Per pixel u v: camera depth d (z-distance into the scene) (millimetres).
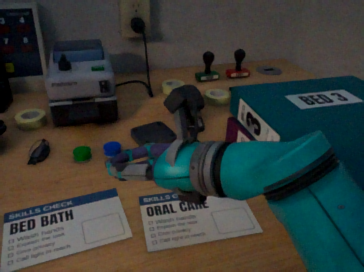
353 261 178
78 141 602
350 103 539
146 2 808
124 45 885
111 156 557
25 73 760
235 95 576
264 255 396
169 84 812
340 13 865
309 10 974
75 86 605
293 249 405
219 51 983
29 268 372
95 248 398
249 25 971
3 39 734
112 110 649
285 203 254
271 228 433
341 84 610
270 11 970
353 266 176
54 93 601
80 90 611
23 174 516
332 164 270
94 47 682
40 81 775
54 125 650
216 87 837
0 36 731
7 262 376
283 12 985
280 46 1042
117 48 883
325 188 231
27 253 387
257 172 282
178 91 345
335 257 187
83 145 591
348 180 239
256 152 298
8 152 567
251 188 295
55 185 496
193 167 331
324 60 945
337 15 875
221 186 321
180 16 893
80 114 587
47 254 386
